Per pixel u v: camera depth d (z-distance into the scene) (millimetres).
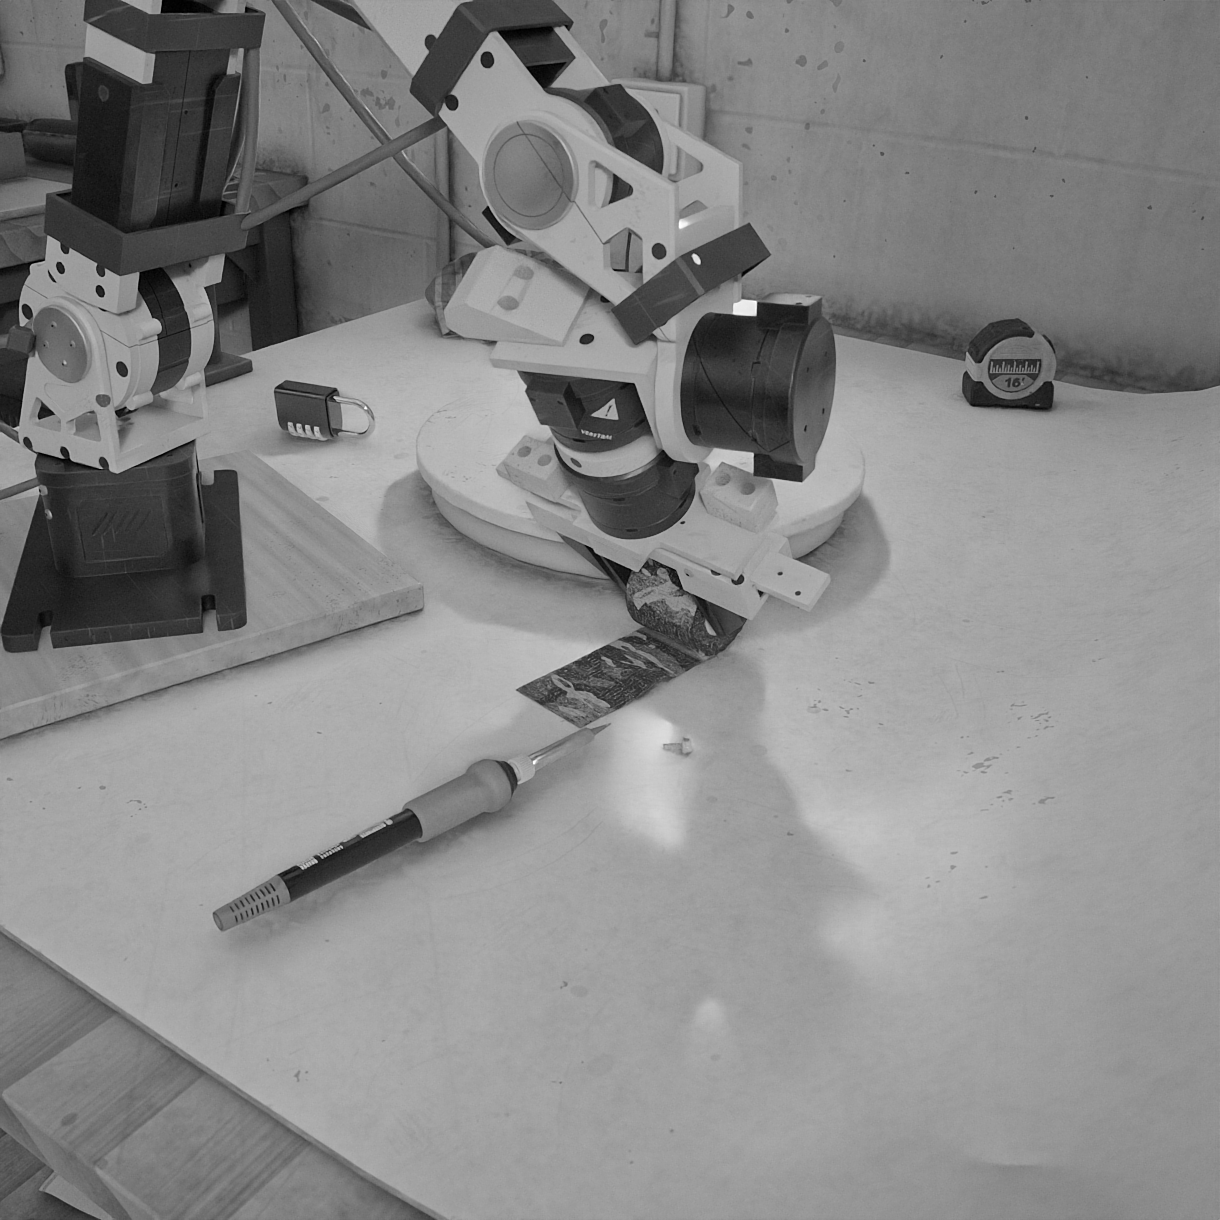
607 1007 459
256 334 1770
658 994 464
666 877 528
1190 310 1149
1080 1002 371
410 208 1606
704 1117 401
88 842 531
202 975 466
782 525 754
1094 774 517
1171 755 493
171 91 565
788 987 454
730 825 560
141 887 508
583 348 504
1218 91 1064
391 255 1655
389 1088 424
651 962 480
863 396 1115
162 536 692
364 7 476
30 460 905
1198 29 1052
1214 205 1102
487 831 551
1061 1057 351
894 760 598
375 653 682
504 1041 445
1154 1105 299
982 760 578
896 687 667
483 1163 396
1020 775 549
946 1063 381
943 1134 349
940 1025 403
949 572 800
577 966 480
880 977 443
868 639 719
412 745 607
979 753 586
